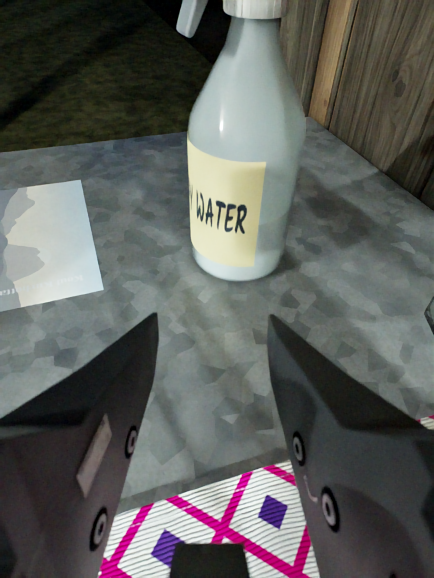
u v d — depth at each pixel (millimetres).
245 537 184
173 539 183
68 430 67
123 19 4885
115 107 2863
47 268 318
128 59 3712
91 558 83
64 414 74
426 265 334
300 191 416
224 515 190
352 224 375
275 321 119
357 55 458
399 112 417
